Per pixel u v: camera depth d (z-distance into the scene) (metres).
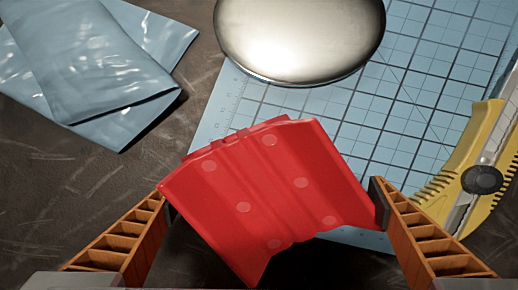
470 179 0.228
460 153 0.240
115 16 0.247
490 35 0.250
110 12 0.247
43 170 0.253
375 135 0.251
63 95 0.224
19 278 0.254
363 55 0.239
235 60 0.238
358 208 0.183
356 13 0.238
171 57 0.247
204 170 0.183
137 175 0.253
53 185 0.253
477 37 0.250
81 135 0.242
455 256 0.128
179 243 0.255
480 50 0.250
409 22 0.249
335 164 0.169
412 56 0.250
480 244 0.258
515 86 0.235
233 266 0.178
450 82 0.250
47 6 0.224
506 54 0.250
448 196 0.234
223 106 0.249
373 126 0.251
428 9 0.249
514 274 0.258
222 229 0.179
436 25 0.249
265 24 0.238
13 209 0.253
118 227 0.149
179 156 0.253
